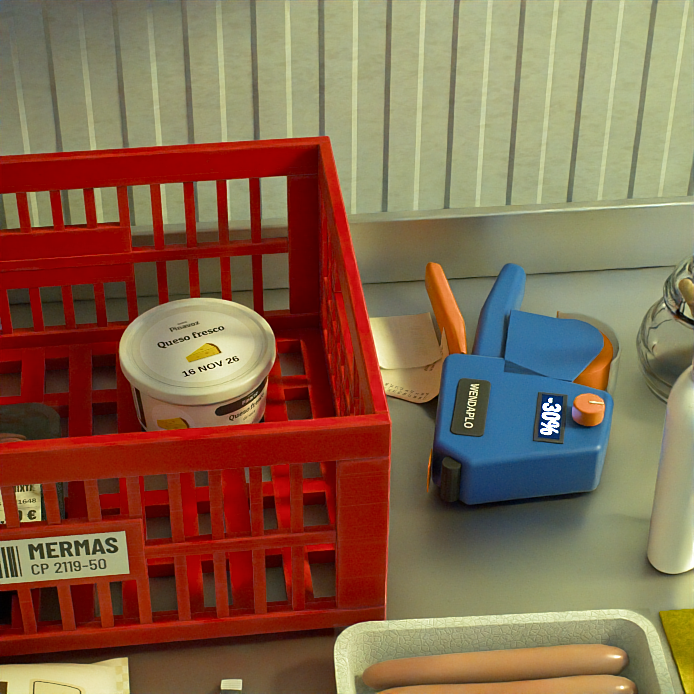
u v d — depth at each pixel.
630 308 1.292
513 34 1.275
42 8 1.220
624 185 1.371
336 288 1.119
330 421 0.930
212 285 1.298
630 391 1.215
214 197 1.334
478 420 1.121
